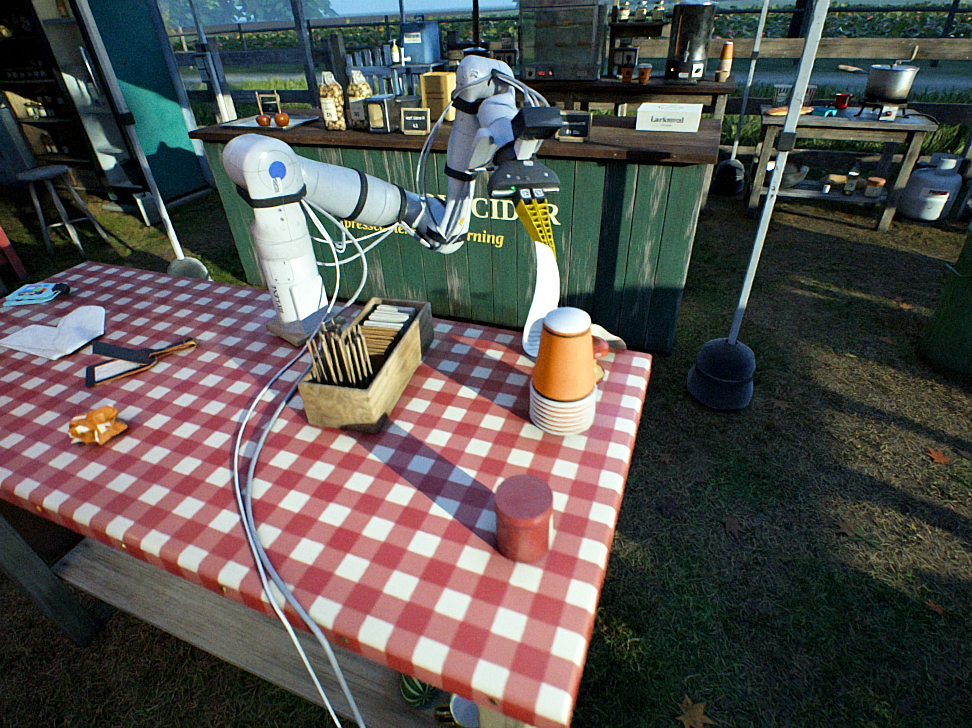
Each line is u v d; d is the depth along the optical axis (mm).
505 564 557
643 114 2185
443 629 502
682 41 3543
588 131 2058
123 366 900
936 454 1848
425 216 1124
